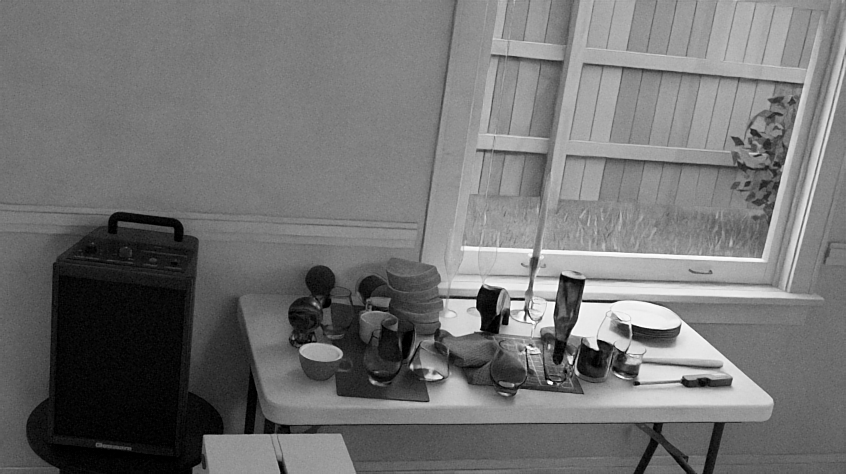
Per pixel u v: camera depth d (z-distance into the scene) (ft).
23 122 8.526
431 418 7.792
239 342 9.604
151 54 8.598
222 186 9.097
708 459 9.241
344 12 8.870
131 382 7.904
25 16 8.272
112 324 7.762
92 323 7.757
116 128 8.721
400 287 8.796
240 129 8.975
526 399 8.064
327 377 7.880
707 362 9.045
